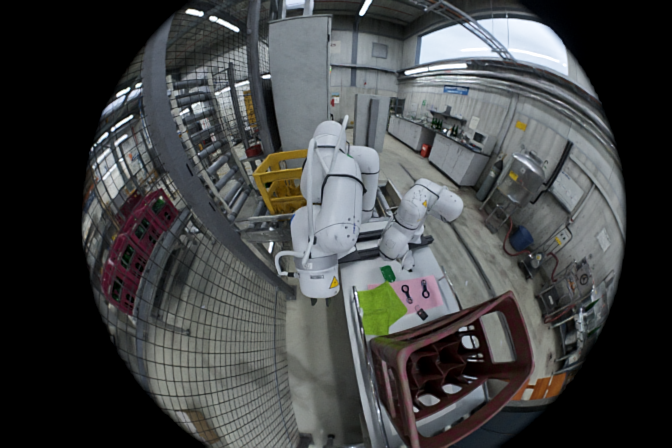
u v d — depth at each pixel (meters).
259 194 1.043
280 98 0.749
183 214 0.235
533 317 0.625
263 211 1.038
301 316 0.952
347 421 0.347
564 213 0.631
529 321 0.619
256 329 0.803
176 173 0.191
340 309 1.023
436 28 1.471
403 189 2.320
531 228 1.292
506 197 1.393
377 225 0.855
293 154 0.806
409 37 2.609
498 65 0.838
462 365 0.229
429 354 0.290
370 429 0.142
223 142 0.604
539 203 1.112
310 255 0.194
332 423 0.324
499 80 1.056
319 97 0.811
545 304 0.580
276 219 0.760
